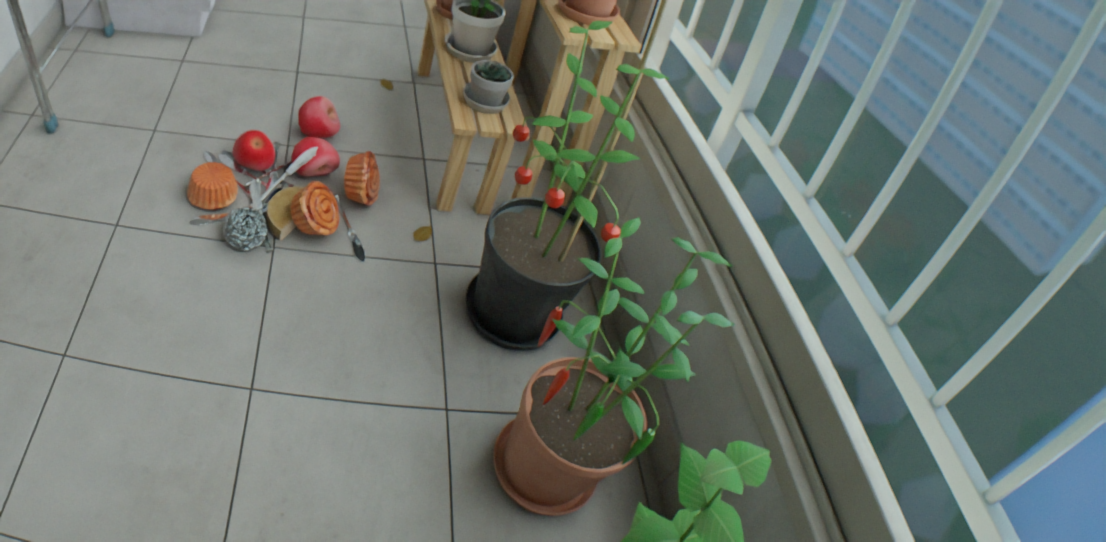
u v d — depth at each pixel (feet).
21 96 5.267
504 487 2.451
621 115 2.516
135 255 3.841
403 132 4.800
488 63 3.757
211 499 2.570
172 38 6.034
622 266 3.257
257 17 6.360
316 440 2.802
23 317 3.436
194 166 4.531
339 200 4.198
